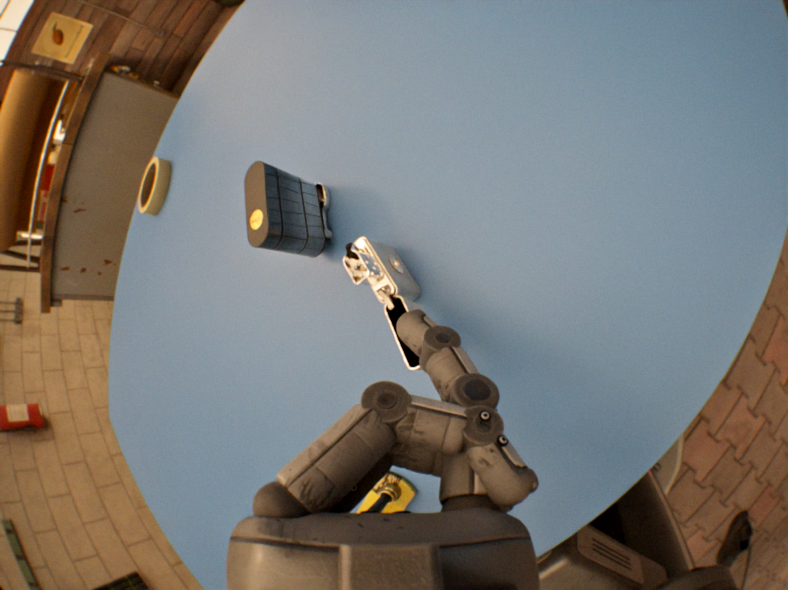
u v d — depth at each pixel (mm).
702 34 97
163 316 364
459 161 187
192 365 319
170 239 362
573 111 155
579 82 151
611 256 146
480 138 181
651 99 130
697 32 100
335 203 227
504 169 174
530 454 159
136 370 438
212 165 318
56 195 403
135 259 444
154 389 390
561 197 159
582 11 145
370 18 227
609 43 139
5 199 290
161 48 1780
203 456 316
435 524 55
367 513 60
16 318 1040
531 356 164
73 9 683
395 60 212
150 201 366
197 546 372
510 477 66
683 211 125
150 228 410
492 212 177
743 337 101
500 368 171
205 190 321
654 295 133
